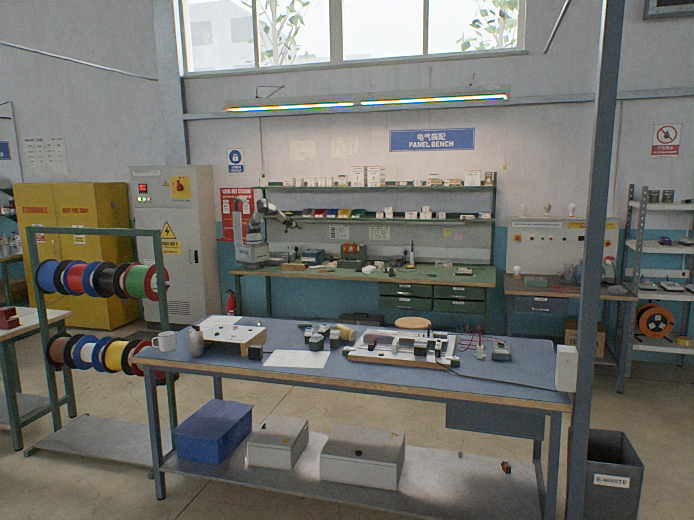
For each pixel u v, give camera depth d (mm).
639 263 3935
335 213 4883
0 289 5640
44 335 3212
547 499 2097
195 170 4992
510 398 2019
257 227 4491
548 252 4363
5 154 6027
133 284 2891
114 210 5445
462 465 2643
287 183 4847
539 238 4362
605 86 1757
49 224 5406
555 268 4372
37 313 3476
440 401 2153
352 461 2471
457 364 2318
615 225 4176
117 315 5548
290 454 2597
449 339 2604
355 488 2469
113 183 5417
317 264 4707
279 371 2306
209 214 5266
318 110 4787
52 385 3286
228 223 5345
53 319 3378
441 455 2735
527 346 2570
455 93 3852
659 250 3881
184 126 5230
